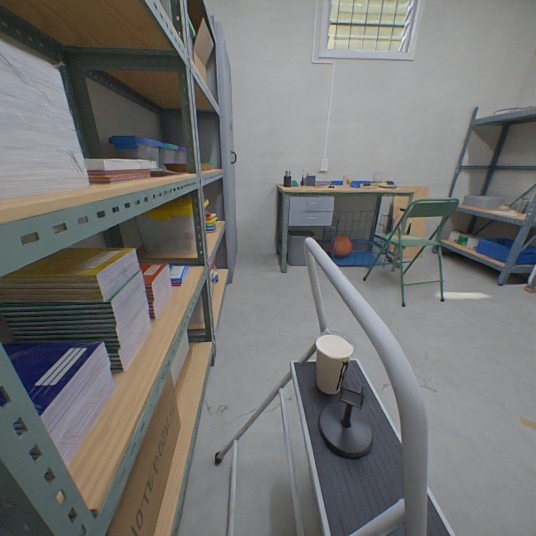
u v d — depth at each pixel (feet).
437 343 4.815
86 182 1.215
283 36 6.977
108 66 2.621
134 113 4.258
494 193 8.665
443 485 2.675
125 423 1.365
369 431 1.680
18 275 1.402
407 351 4.600
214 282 5.821
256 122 7.796
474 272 8.055
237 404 3.554
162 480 2.121
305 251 1.918
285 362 4.316
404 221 7.478
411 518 0.901
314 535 2.305
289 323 5.377
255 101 7.569
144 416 1.471
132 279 1.787
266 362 4.312
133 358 1.820
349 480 1.462
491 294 6.680
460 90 7.726
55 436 1.087
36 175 0.943
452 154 8.478
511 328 5.284
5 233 0.652
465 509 2.490
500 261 7.324
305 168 8.420
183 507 2.484
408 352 4.576
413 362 4.344
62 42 2.372
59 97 1.060
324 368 1.906
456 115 8.002
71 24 2.061
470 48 7.307
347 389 1.687
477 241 8.257
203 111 5.374
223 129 5.564
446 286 7.099
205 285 3.741
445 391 3.791
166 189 1.898
